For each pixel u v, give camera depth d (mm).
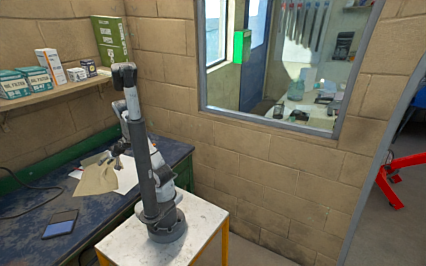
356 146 1355
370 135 1300
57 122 1521
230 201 2031
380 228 2249
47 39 1383
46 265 1028
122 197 1333
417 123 3893
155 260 1004
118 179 1462
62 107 1524
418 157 2345
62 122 1546
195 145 1956
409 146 3362
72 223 1177
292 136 1509
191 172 1870
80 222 1198
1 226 1209
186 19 1533
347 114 1311
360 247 2085
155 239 1063
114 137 1882
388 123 1242
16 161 1400
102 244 1074
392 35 1106
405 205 2486
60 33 1428
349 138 1355
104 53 1607
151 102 1994
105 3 1609
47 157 1509
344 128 1345
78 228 1169
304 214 1717
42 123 1454
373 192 2626
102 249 1054
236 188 1933
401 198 2563
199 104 1791
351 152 1385
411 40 1090
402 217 2362
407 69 1129
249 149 1709
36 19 1336
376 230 2230
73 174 1513
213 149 1877
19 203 1324
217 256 2005
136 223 1163
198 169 2060
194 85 1709
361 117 1286
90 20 1550
